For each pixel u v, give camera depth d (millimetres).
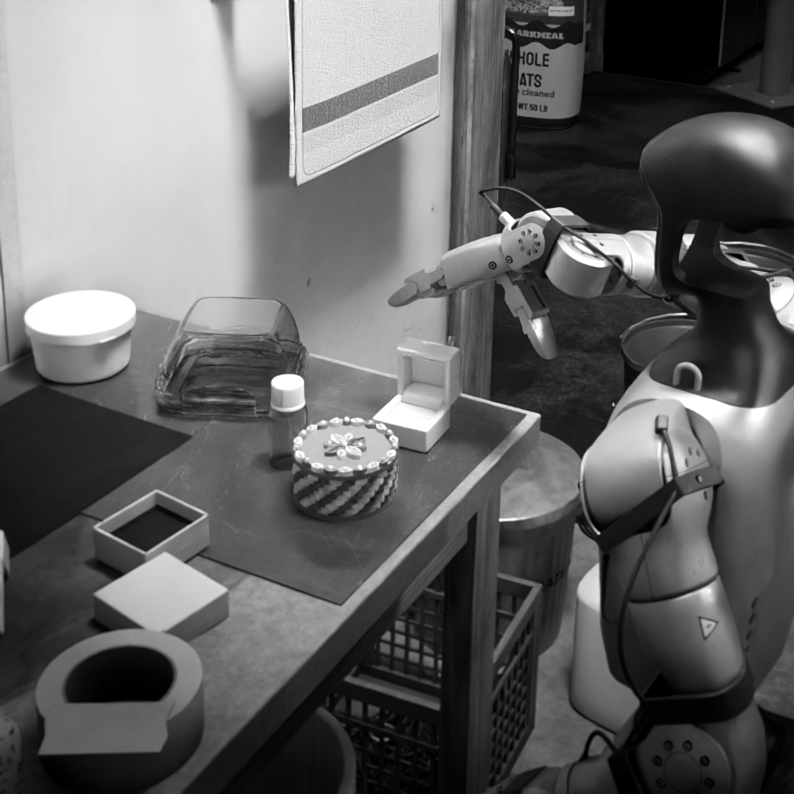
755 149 951
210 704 1006
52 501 1253
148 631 1011
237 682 1030
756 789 1144
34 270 1539
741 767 880
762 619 1039
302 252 2063
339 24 1824
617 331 3695
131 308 1512
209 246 1841
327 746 1620
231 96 1831
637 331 3006
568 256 1251
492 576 1483
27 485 1277
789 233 4483
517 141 5379
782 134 966
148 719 921
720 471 947
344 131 1882
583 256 1249
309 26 1759
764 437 964
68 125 1552
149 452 1343
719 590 906
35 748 956
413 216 2384
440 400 1403
